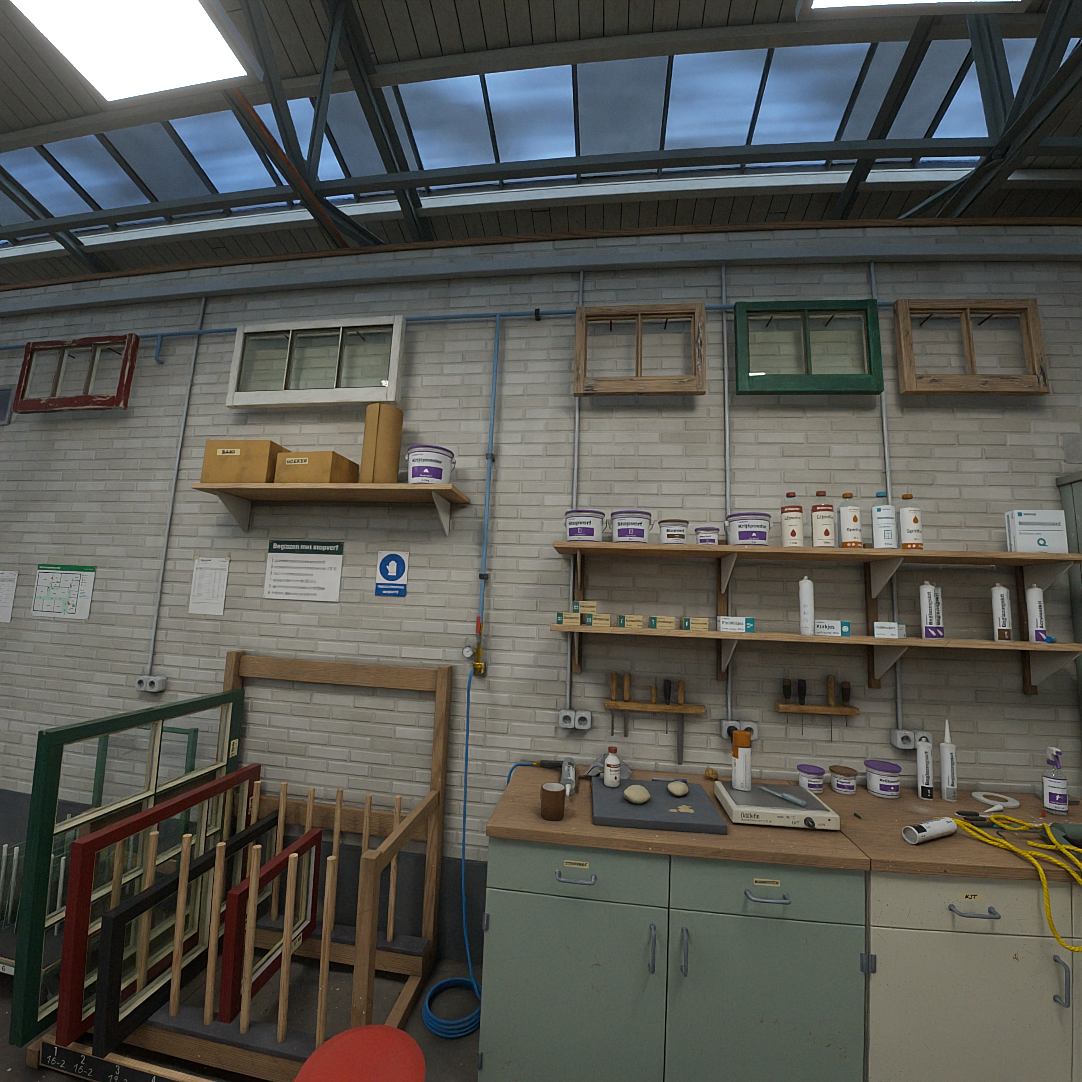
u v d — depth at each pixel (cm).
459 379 239.5
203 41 129.9
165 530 250.7
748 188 333.4
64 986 134.5
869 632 197.1
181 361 264.1
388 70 284.2
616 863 141.1
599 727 208.8
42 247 417.8
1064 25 163.0
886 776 177.0
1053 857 130.6
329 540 237.4
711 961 134.1
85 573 253.6
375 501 234.4
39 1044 140.9
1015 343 206.9
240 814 209.7
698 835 143.9
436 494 211.6
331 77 242.6
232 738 218.5
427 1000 175.4
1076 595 187.3
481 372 238.6
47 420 272.3
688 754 202.1
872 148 200.5
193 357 261.1
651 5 254.9
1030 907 125.0
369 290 253.8
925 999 125.4
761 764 198.0
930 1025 124.3
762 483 213.6
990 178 201.4
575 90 299.5
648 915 138.0
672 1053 132.0
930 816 160.1
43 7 119.4
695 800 163.9
